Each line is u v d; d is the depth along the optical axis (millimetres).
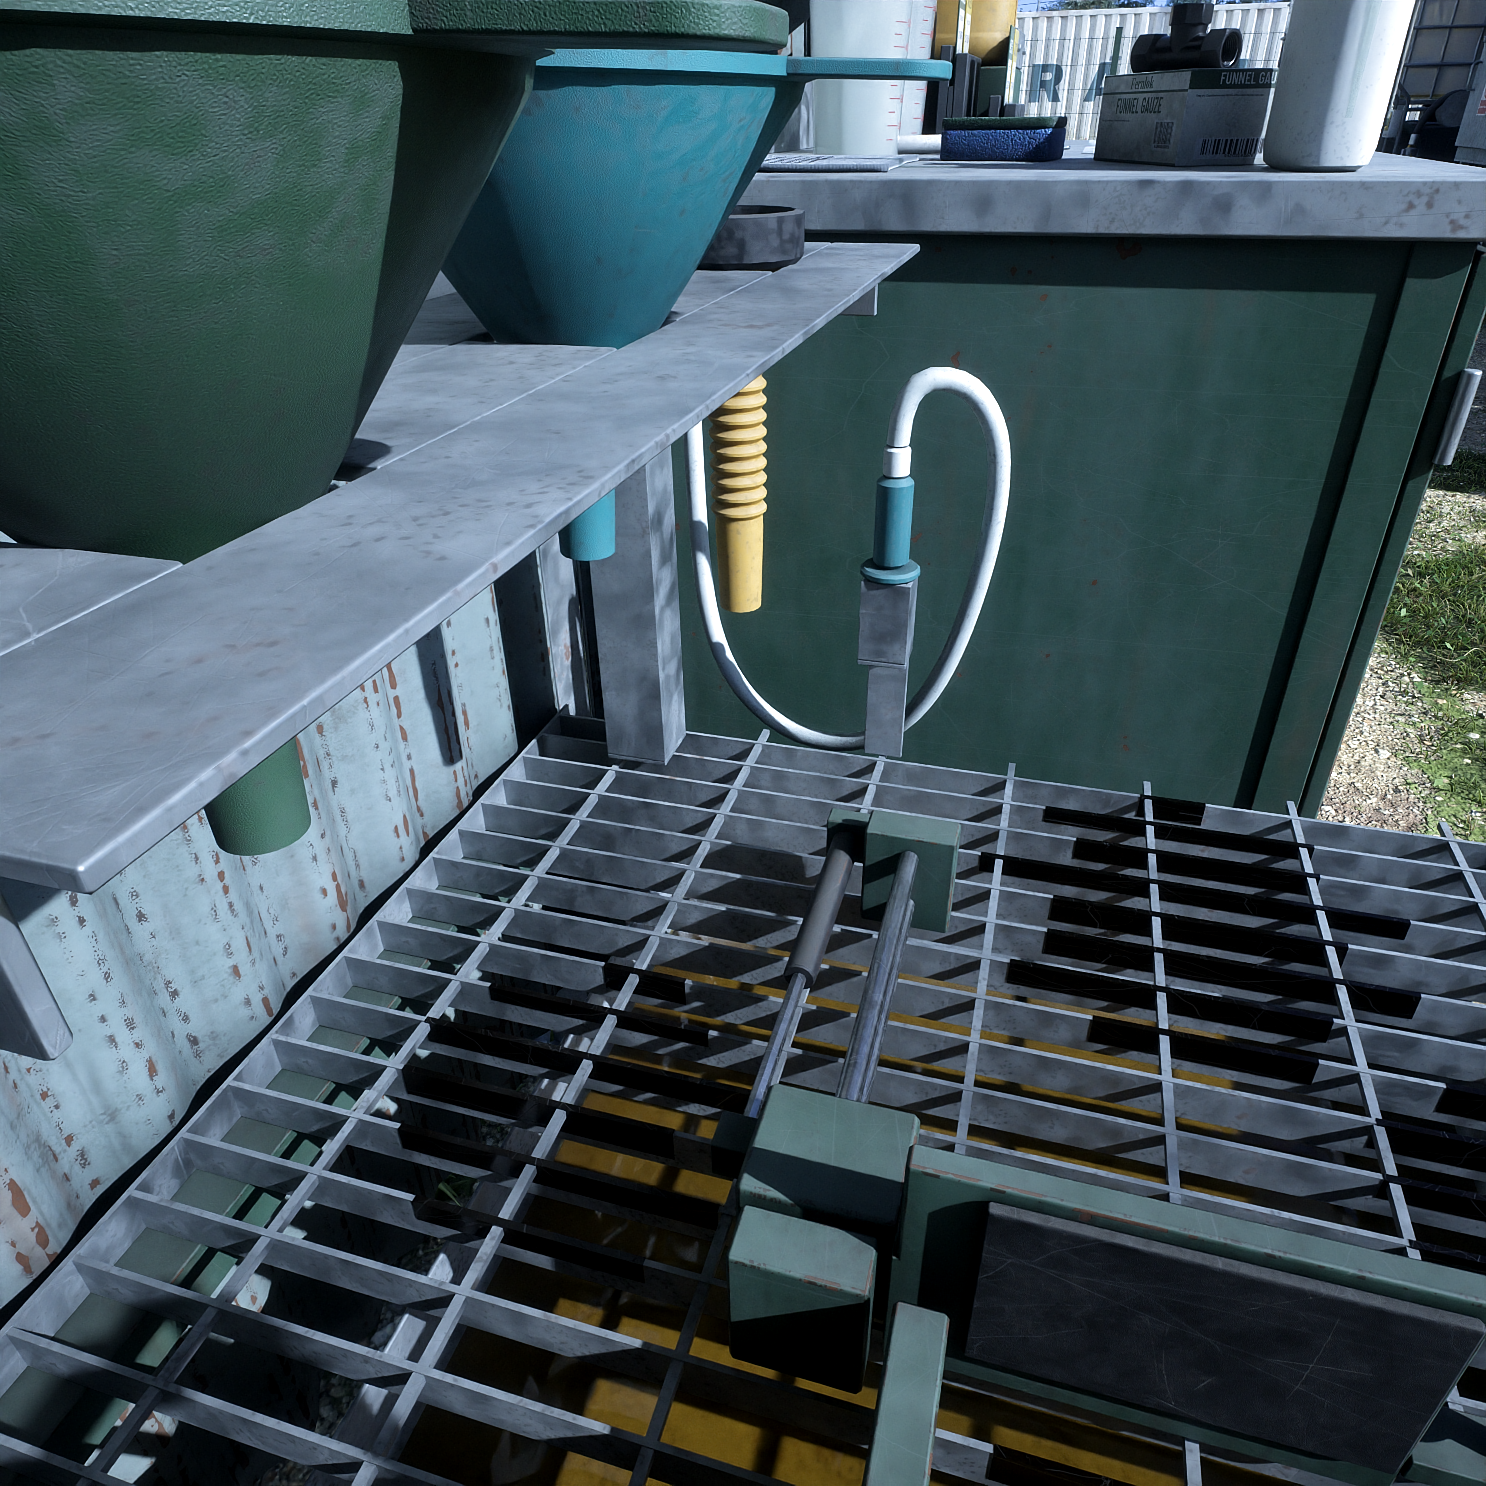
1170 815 766
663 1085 552
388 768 677
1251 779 850
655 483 694
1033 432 761
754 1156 422
